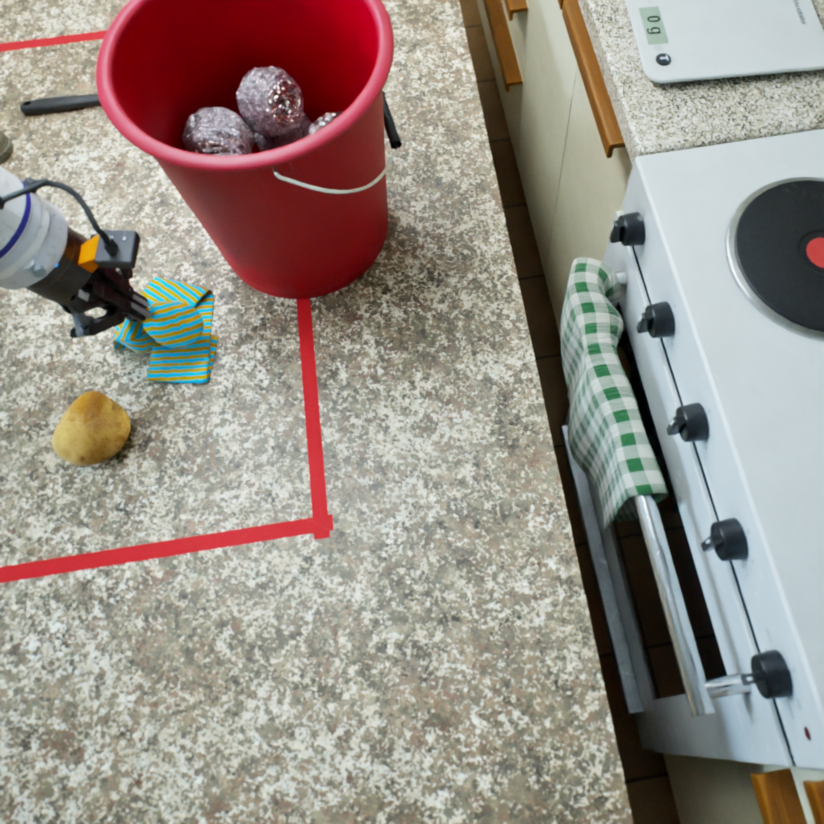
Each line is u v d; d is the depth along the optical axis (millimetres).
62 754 822
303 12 942
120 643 870
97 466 961
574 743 817
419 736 823
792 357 784
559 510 926
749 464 736
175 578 900
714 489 809
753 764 899
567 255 1480
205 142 943
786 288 810
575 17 1062
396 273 1074
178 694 846
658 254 870
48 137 1193
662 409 923
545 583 889
